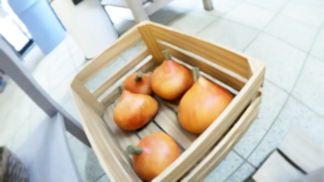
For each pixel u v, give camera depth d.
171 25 1.096
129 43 0.580
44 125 0.494
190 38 0.429
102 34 1.078
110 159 0.312
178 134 0.470
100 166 0.597
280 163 0.301
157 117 0.532
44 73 1.485
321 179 0.116
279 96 0.526
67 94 1.014
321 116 0.398
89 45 1.079
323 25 0.638
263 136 0.467
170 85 0.472
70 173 0.334
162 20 1.192
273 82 0.572
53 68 1.438
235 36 0.816
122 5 0.946
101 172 0.578
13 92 1.765
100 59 0.540
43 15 1.597
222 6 1.069
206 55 0.426
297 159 0.283
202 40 0.394
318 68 0.507
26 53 3.275
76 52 1.418
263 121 0.499
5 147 0.345
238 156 0.462
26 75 0.388
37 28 1.606
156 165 0.347
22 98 1.405
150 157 0.355
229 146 0.358
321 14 0.697
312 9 0.755
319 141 0.359
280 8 0.865
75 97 0.443
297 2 0.856
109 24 1.122
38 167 0.376
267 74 0.605
